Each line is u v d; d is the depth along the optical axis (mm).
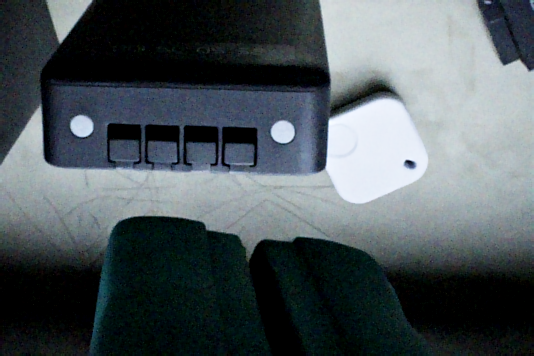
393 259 463
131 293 78
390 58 431
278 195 453
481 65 431
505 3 393
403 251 462
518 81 433
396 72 433
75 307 474
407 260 463
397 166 438
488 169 447
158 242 90
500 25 416
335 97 437
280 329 80
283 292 85
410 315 473
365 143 435
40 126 443
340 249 98
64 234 461
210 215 457
